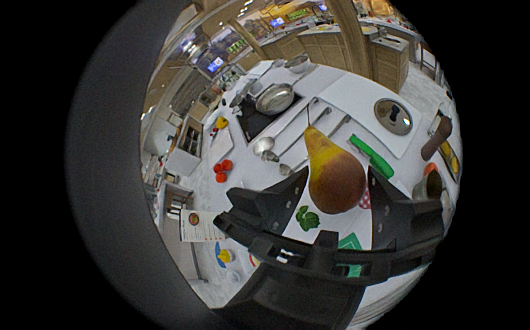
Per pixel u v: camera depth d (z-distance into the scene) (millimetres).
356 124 327
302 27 2514
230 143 741
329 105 429
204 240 372
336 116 390
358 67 892
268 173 476
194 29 1157
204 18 928
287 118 546
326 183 91
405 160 169
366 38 478
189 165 3177
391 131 214
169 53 1181
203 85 4848
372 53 605
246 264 314
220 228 75
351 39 594
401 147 182
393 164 200
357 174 78
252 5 1481
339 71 462
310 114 473
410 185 135
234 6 1099
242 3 1095
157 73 1480
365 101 312
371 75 912
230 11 1296
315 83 535
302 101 535
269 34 3787
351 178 78
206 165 2902
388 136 224
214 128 1017
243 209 76
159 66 1255
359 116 315
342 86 404
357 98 339
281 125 550
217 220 87
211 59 4045
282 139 509
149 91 1719
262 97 682
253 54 4270
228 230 76
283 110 568
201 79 4584
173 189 2431
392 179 190
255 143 579
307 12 2683
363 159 276
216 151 820
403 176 163
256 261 310
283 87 626
